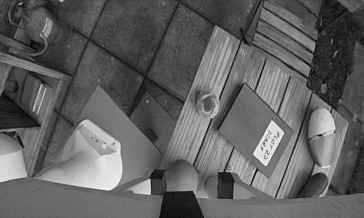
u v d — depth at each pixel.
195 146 0.451
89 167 0.353
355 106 1.149
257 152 0.431
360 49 1.153
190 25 1.160
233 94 0.452
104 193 0.058
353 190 1.118
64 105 1.158
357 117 1.148
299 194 0.433
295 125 0.450
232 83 0.452
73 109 1.158
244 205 0.053
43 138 1.157
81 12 1.165
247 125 0.432
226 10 1.159
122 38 1.161
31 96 0.966
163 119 1.140
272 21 0.700
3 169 0.151
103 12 1.163
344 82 1.154
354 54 1.153
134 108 1.156
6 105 0.938
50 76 0.959
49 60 1.163
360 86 1.150
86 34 1.163
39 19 0.938
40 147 1.156
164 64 1.158
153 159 0.485
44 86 0.979
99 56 1.160
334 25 1.158
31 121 1.003
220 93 0.453
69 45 1.163
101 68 1.160
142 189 0.087
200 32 1.159
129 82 1.158
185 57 1.158
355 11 1.089
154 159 0.485
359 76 1.151
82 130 0.444
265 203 0.054
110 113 0.487
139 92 1.159
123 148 0.486
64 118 1.160
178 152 0.451
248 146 0.432
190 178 0.358
